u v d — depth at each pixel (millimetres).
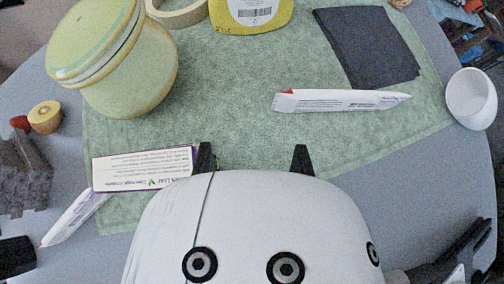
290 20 214
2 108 172
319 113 196
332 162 189
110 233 163
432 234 185
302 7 219
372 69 205
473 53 988
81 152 177
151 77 133
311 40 210
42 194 152
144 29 114
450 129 211
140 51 115
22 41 357
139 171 107
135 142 180
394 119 201
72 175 172
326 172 187
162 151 110
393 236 183
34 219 154
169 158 110
